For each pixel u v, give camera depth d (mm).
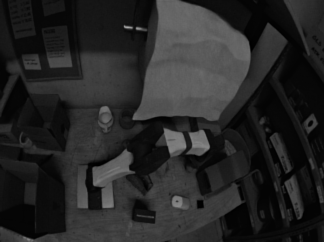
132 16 456
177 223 544
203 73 337
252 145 1070
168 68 307
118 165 371
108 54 554
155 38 262
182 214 574
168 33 259
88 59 540
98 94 712
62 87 600
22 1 216
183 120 911
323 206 248
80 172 536
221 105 431
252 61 740
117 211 509
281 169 721
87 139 647
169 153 308
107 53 549
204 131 433
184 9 258
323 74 344
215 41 290
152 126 342
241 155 594
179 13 257
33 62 421
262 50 672
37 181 259
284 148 772
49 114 563
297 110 618
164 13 246
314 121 457
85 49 500
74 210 442
